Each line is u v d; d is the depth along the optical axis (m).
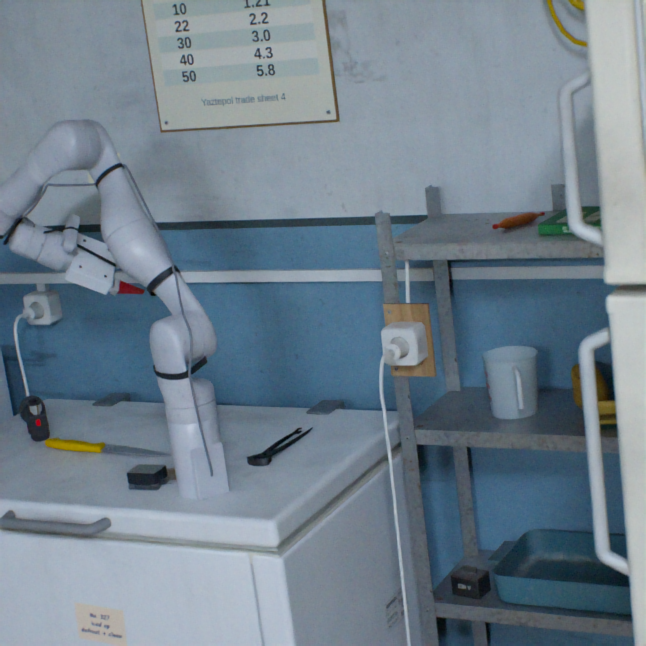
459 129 3.002
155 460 3.013
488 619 2.980
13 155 3.509
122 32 3.284
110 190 2.811
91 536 2.846
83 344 3.576
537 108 2.918
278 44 3.118
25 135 3.478
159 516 2.737
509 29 2.898
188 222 3.348
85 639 2.909
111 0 3.273
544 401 2.996
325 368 3.298
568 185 1.782
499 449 3.165
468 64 2.955
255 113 3.188
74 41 3.346
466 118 2.989
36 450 3.169
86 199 3.453
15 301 3.631
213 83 3.212
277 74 3.139
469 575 3.024
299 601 2.709
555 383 3.066
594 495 1.881
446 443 2.909
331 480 2.815
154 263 2.754
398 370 2.895
